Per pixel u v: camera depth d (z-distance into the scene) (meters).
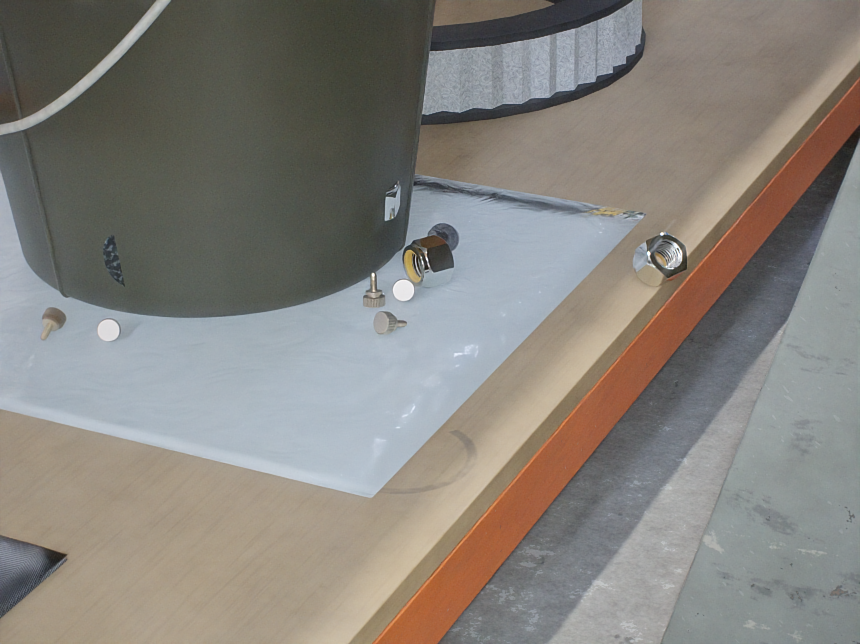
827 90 1.375
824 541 0.807
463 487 0.927
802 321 0.771
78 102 1.017
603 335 1.059
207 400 1.003
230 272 1.063
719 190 1.226
